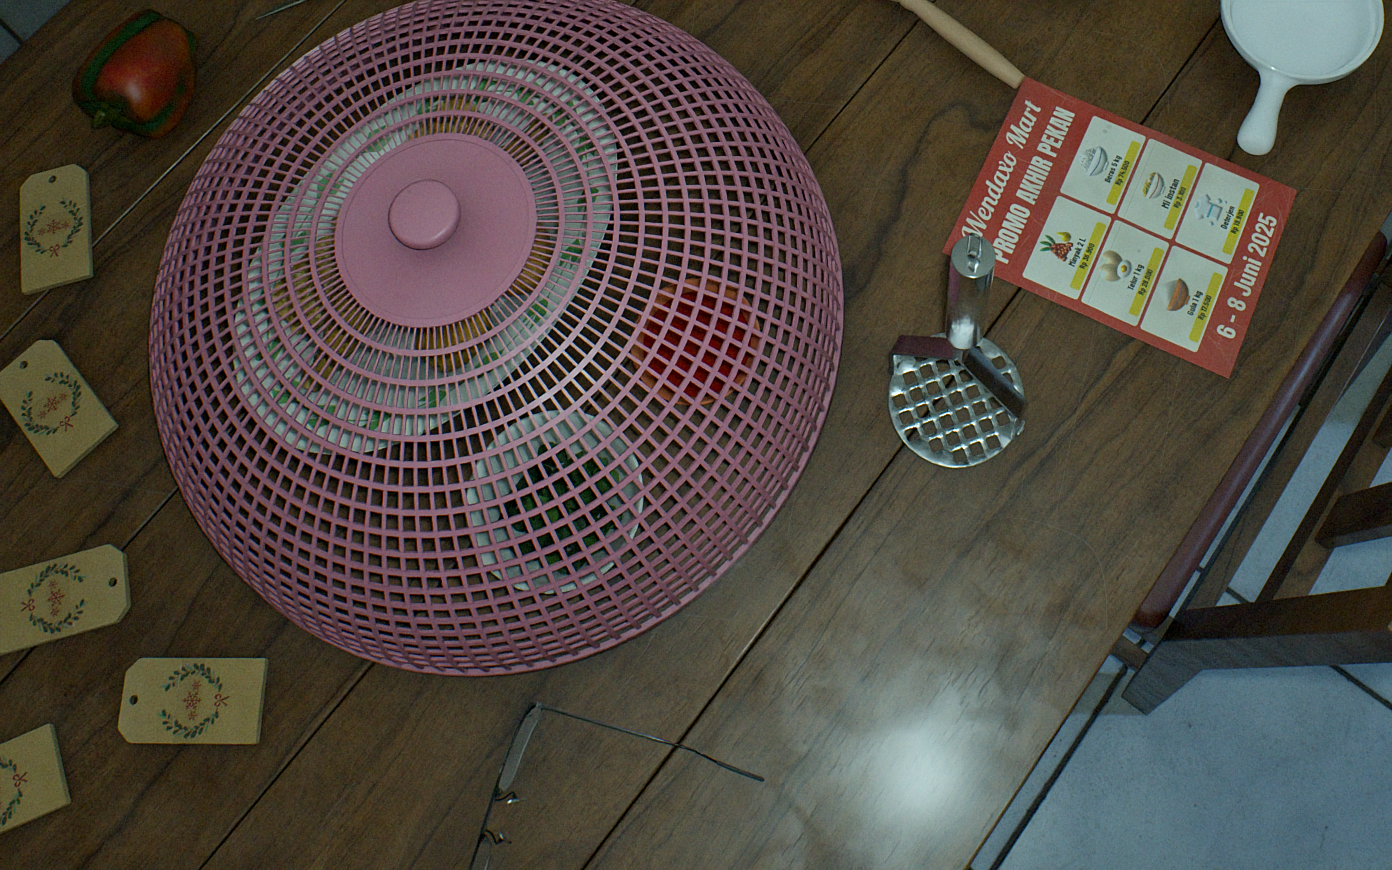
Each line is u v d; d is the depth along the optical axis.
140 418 0.947
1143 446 0.951
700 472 0.939
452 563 0.908
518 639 0.887
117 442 0.939
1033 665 0.885
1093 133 1.058
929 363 0.974
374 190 0.844
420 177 0.848
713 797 0.846
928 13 1.082
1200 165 1.046
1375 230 1.025
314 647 0.881
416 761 0.851
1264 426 1.243
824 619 0.897
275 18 1.094
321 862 0.823
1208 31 1.102
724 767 0.855
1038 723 0.869
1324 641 0.856
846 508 0.930
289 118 1.041
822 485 0.936
